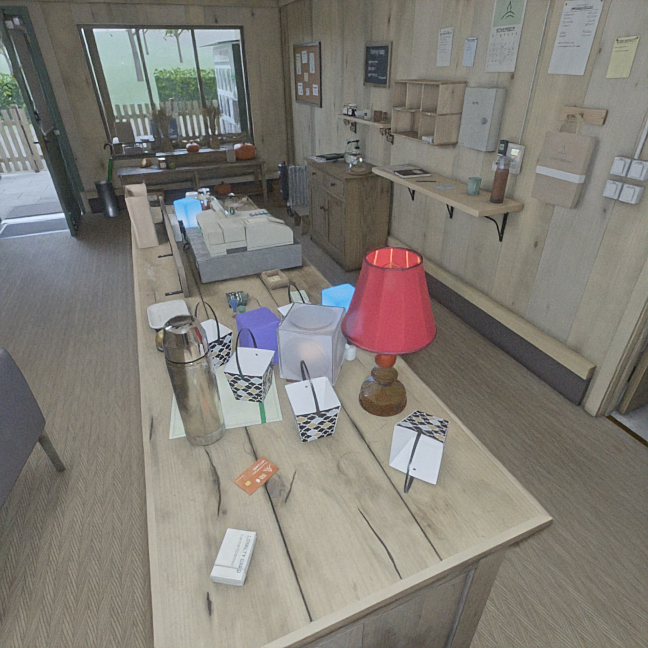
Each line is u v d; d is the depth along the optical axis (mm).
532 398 2418
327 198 3906
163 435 995
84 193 5439
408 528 789
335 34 4085
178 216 2205
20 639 1440
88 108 5028
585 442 2137
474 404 2383
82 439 2205
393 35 3236
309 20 4556
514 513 812
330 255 4184
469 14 2507
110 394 2503
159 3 4797
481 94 2448
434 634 1038
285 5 5086
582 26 1914
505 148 2400
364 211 3651
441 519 804
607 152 1934
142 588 1574
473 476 885
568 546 1684
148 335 1363
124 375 2653
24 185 6927
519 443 2138
